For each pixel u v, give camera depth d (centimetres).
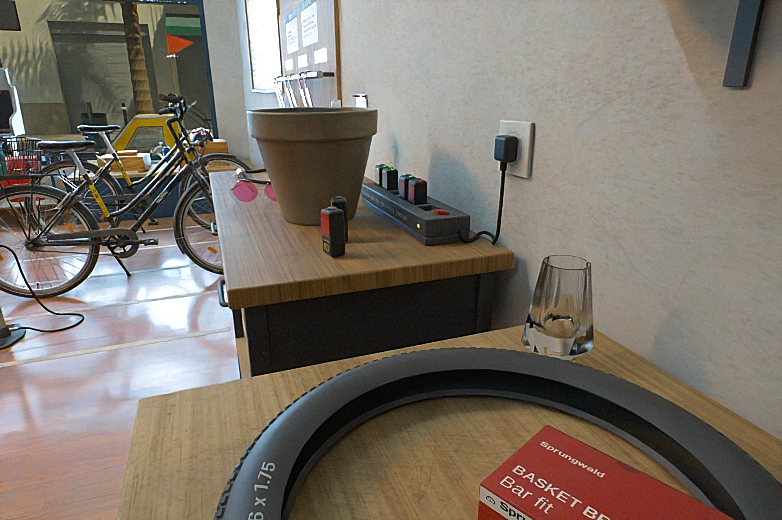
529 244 78.6
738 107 45.7
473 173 92.5
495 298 90.3
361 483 39.6
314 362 76.1
